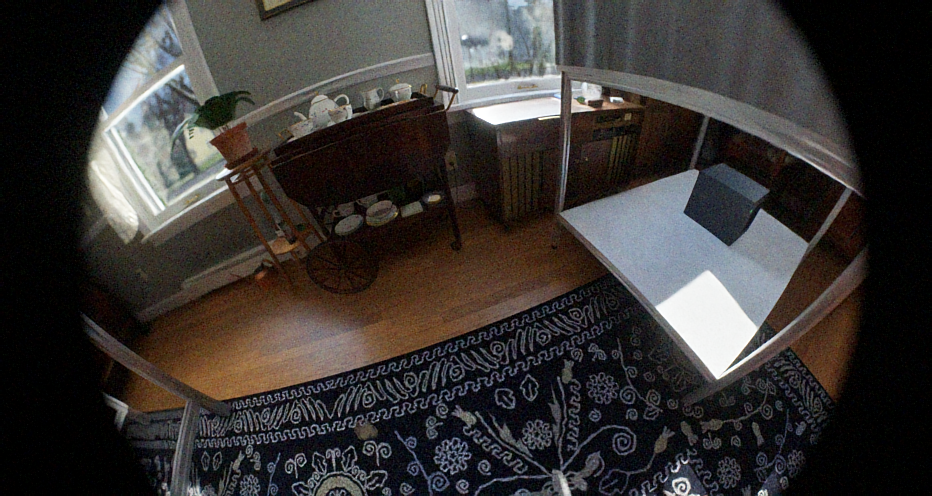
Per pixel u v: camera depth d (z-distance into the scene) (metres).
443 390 0.770
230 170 0.700
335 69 0.917
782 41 0.136
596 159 1.172
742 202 0.641
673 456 0.475
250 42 0.670
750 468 0.346
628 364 0.729
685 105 0.367
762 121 0.234
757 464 0.343
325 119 0.824
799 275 0.751
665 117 1.273
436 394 0.761
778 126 0.207
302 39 0.769
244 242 1.244
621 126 1.087
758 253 0.687
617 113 1.028
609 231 0.916
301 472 0.554
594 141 1.096
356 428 0.682
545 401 0.698
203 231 1.075
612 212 1.002
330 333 0.990
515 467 0.563
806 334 0.546
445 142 0.858
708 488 0.366
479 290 1.078
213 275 1.195
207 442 0.572
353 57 0.913
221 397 0.742
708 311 0.584
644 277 0.728
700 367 0.500
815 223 0.804
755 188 0.656
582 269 1.082
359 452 0.621
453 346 0.891
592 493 0.467
